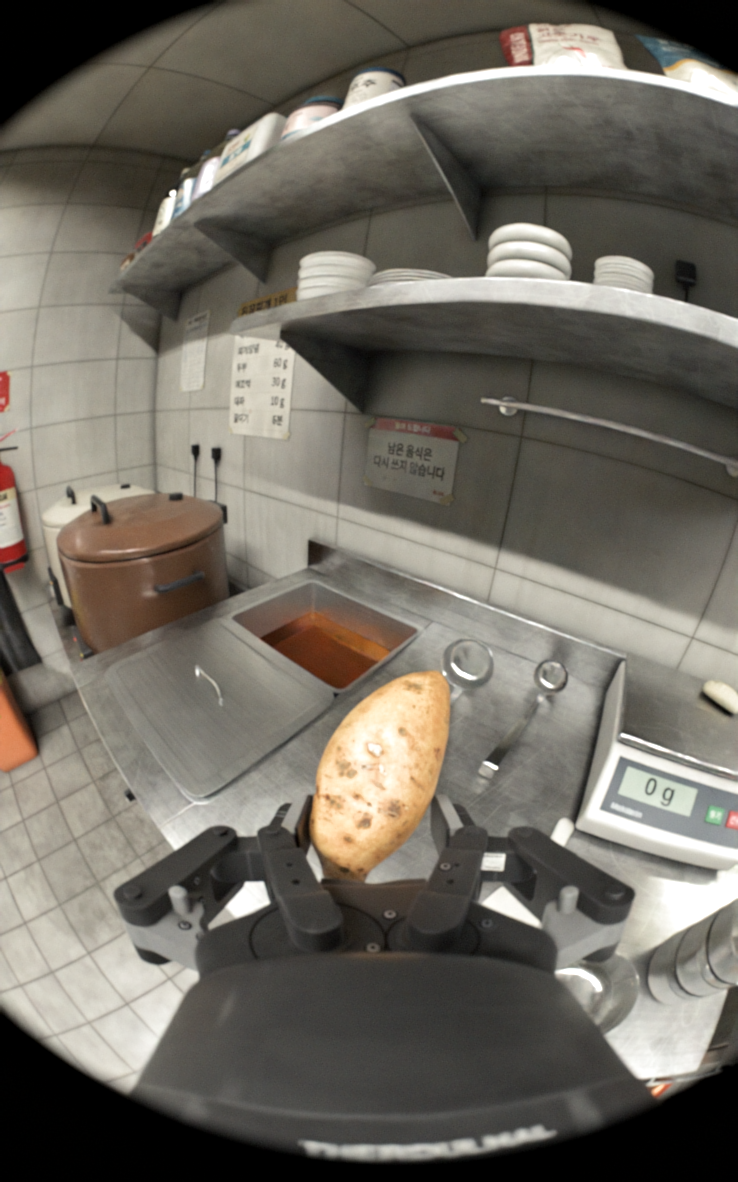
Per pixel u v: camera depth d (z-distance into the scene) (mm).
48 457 963
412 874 294
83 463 1115
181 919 52
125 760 344
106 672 471
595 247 396
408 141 312
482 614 707
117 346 1041
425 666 633
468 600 716
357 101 233
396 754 134
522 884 93
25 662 993
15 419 774
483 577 708
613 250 382
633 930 200
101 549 571
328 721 489
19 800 658
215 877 86
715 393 347
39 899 380
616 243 373
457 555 726
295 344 537
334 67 327
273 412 894
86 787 878
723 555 444
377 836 118
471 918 61
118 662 492
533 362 534
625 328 265
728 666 469
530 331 374
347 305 384
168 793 325
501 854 98
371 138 305
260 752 410
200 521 752
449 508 706
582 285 246
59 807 742
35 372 775
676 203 270
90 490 1060
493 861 98
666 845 269
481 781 417
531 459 591
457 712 535
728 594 451
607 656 585
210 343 983
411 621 767
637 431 431
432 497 717
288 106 497
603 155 238
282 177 411
